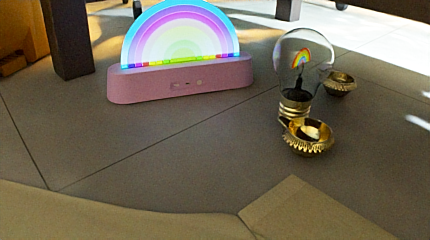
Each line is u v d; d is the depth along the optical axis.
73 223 0.259
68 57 0.526
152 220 0.272
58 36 0.495
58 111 0.445
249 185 0.324
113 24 0.935
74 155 0.354
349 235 0.259
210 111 0.460
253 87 0.540
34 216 0.261
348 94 0.534
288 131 0.360
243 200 0.305
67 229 0.252
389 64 0.702
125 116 0.439
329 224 0.271
